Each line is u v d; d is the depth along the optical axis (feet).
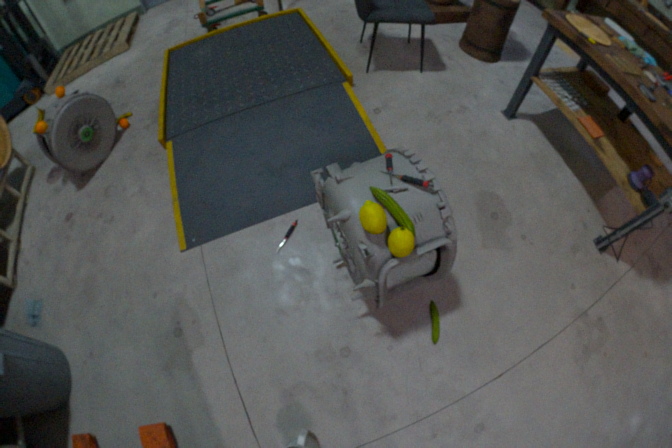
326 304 4.090
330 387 3.584
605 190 4.996
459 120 5.667
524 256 4.378
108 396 3.274
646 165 3.240
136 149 5.422
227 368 3.653
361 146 5.206
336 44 6.883
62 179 5.153
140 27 8.422
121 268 4.248
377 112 5.713
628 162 3.803
